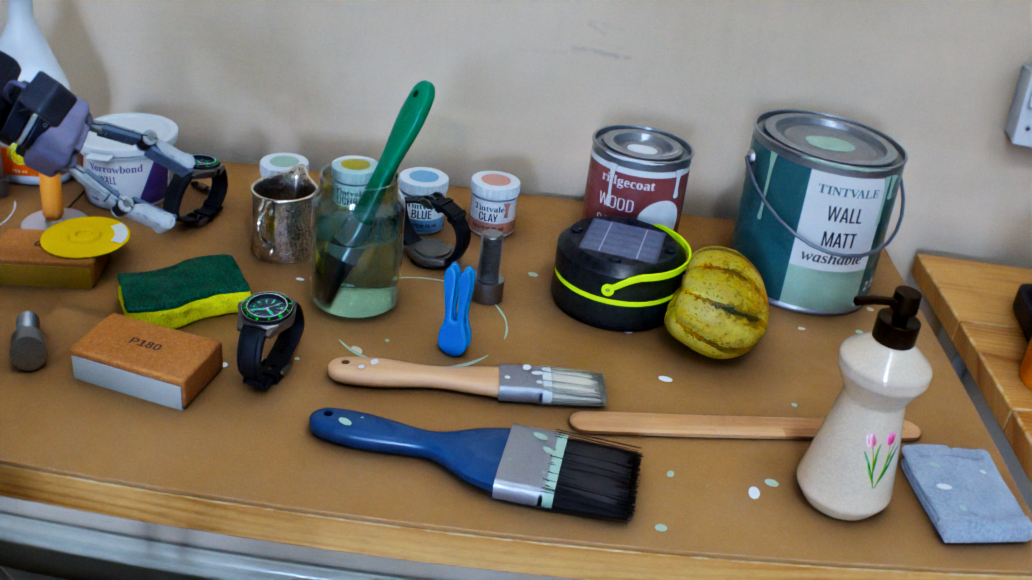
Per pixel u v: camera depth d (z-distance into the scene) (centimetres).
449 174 118.4
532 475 70.1
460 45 111.0
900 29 107.6
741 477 75.4
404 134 85.0
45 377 76.0
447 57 111.7
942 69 109.5
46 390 74.6
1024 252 119.8
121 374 74.8
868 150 98.3
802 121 102.9
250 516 67.9
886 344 66.6
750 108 113.0
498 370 81.8
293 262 96.6
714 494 73.4
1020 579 68.5
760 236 98.4
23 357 75.5
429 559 68.9
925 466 76.0
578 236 93.5
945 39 107.8
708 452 77.8
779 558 67.9
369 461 72.5
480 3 108.7
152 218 71.2
